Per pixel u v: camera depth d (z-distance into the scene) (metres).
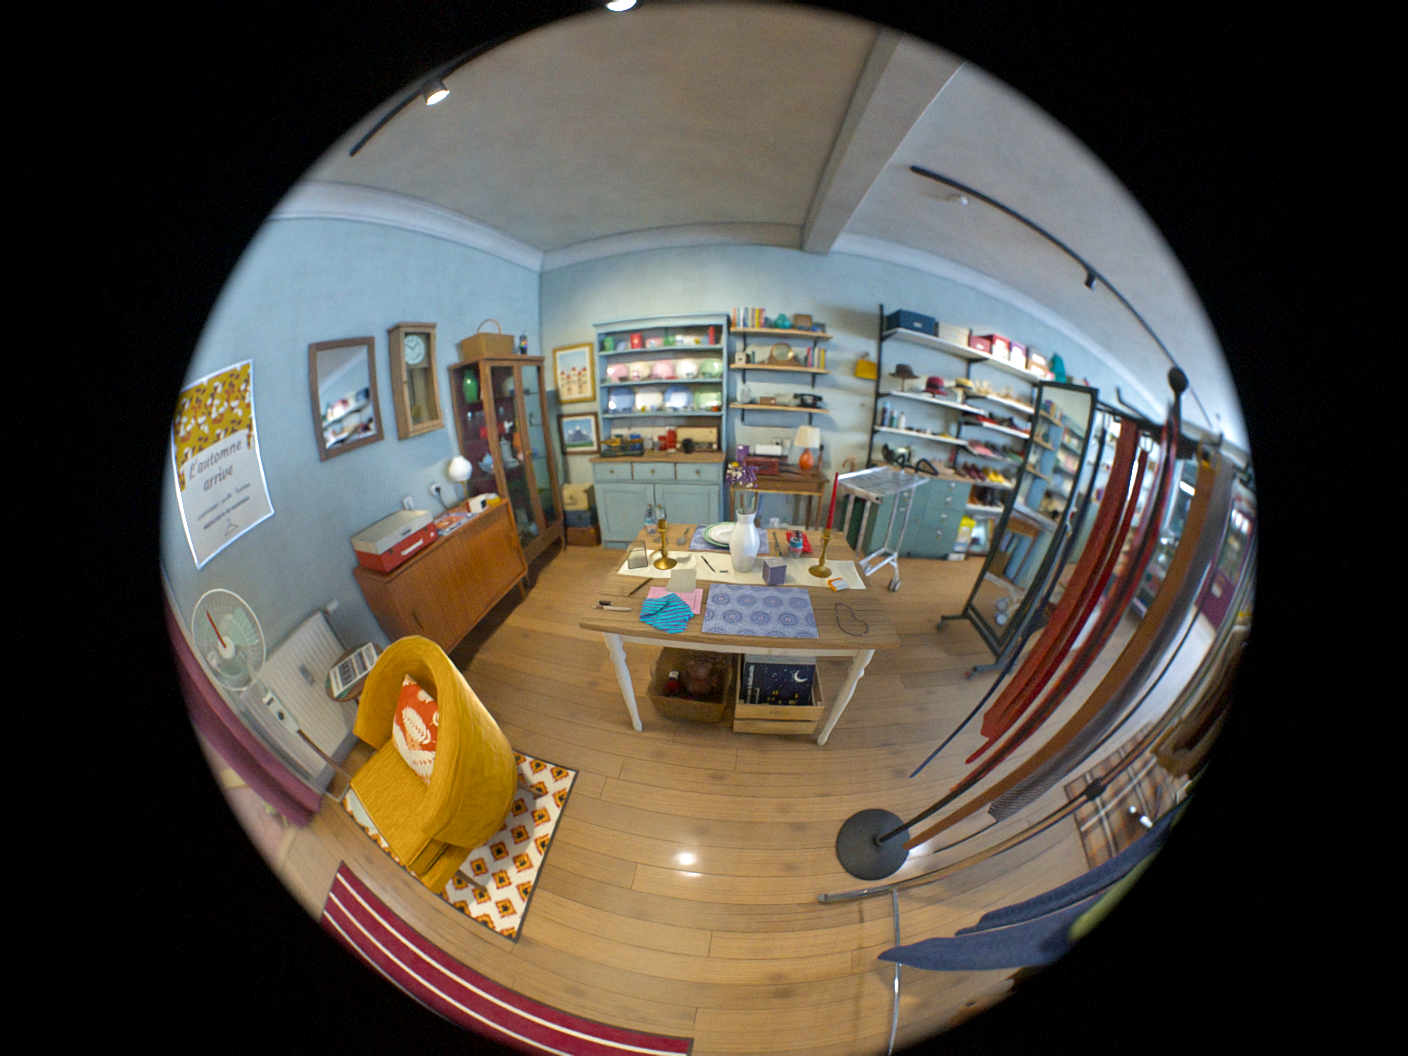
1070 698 1.012
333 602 0.834
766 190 1.252
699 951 0.436
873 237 1.629
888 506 2.473
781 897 0.618
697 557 1.269
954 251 1.392
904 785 0.949
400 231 0.656
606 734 1.257
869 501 1.617
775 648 0.941
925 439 2.497
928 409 2.367
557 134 0.547
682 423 2.709
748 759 1.166
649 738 1.257
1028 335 1.744
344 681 0.652
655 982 0.306
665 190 1.269
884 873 0.616
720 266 2.055
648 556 1.274
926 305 1.926
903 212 1.149
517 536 1.990
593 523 2.870
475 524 1.600
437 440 1.571
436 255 1.020
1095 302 0.785
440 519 1.549
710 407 2.574
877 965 0.274
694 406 2.629
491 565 1.759
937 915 0.380
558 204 1.225
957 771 0.931
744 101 0.455
